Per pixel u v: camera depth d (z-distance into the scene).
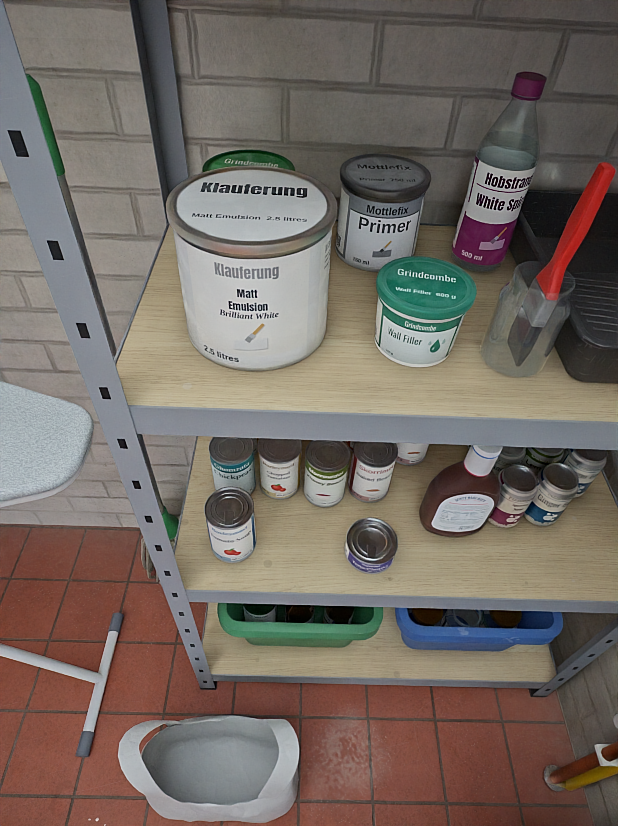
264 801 0.943
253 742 1.146
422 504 0.903
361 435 0.552
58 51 0.655
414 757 1.145
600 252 0.760
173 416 0.534
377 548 0.866
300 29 0.636
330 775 1.117
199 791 1.087
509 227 0.670
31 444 0.576
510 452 0.911
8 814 1.052
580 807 1.097
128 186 0.778
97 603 1.343
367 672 1.166
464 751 1.156
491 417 0.536
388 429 0.545
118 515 1.448
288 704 1.205
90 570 1.402
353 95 0.687
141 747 1.137
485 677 1.169
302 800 1.086
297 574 0.864
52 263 0.404
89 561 1.419
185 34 0.641
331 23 0.631
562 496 0.866
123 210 0.806
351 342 0.607
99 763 1.115
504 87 0.679
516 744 1.169
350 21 0.630
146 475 0.605
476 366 0.588
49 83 0.681
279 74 0.671
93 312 0.438
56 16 0.629
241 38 0.643
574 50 0.649
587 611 0.877
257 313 0.512
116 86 0.683
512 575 0.878
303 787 1.101
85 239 0.842
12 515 1.453
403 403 0.545
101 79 0.677
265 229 0.478
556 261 0.505
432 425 0.539
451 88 0.680
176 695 1.208
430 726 1.186
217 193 0.522
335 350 0.597
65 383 1.078
